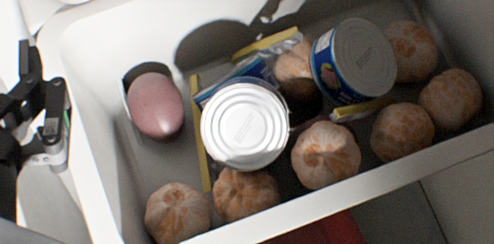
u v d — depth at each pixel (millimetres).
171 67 1060
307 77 1004
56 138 567
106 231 868
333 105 1053
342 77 966
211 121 938
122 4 959
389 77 1004
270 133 939
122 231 885
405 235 1708
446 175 1571
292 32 963
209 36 1043
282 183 1020
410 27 1027
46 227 1133
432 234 1708
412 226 1714
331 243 1682
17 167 575
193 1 992
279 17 1061
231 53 1075
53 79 602
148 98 997
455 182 1536
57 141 565
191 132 1045
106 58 1011
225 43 1062
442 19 1073
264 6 1038
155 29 1004
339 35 981
